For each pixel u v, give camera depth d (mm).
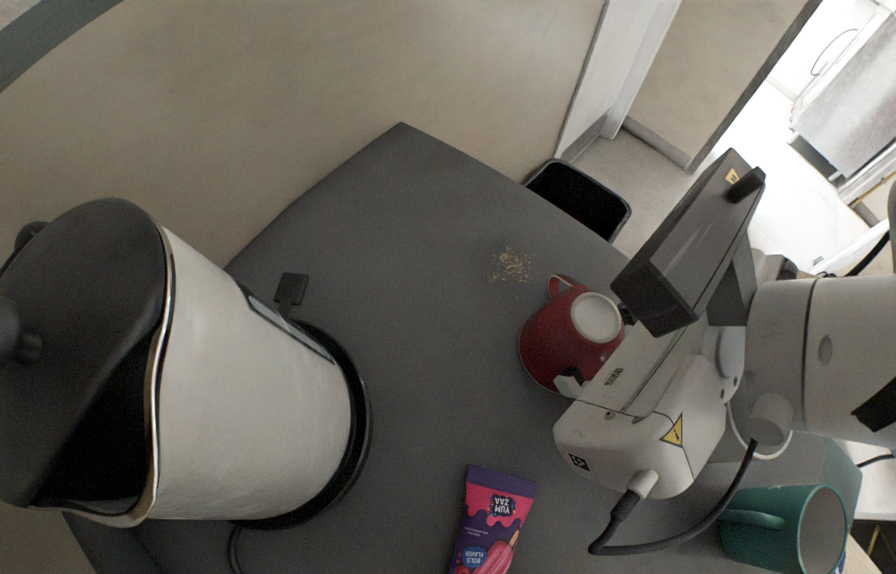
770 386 118
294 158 319
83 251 83
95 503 77
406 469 281
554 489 277
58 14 85
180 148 214
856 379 82
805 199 1608
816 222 1551
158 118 182
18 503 65
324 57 253
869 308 78
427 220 348
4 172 113
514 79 525
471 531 241
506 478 265
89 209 92
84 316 77
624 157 1574
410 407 295
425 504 273
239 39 184
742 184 111
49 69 101
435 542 265
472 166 371
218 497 132
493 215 351
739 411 257
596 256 339
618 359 203
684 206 118
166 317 88
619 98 1367
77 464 127
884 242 105
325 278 328
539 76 581
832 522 186
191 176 239
